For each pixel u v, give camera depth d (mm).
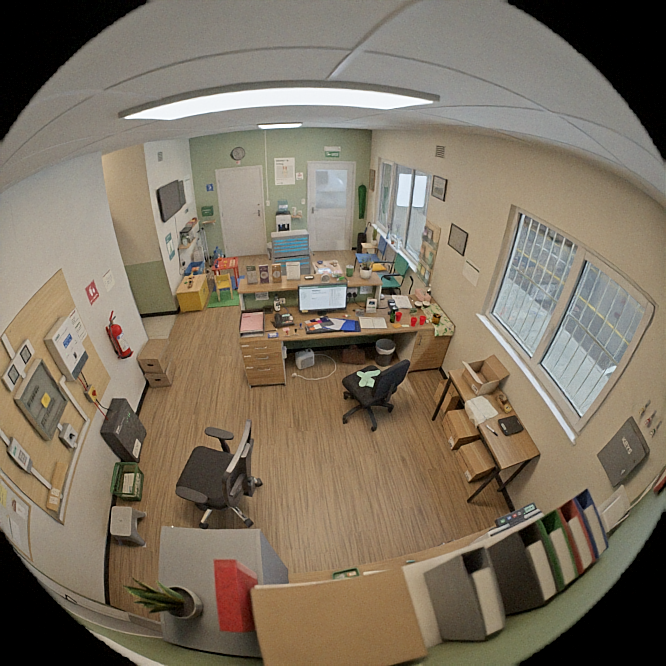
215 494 1925
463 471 2592
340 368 3800
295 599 530
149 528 2013
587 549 448
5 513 553
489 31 188
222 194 5733
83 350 1954
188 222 5164
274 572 1221
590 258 1416
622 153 434
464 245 2903
